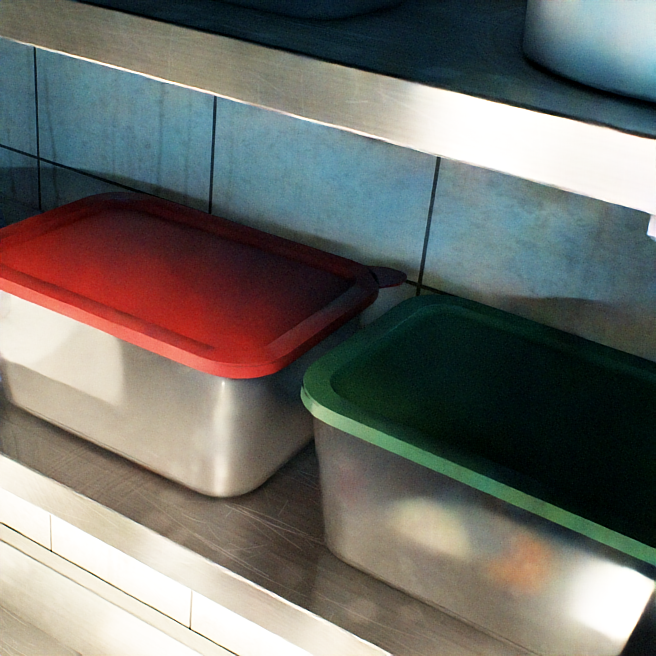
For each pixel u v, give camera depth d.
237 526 0.618
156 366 0.780
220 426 0.714
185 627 1.045
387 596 0.576
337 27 0.493
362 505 0.649
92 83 0.870
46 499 0.652
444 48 0.474
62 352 0.785
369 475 0.679
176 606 1.060
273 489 0.655
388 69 0.423
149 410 0.724
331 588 0.577
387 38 0.481
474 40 0.498
